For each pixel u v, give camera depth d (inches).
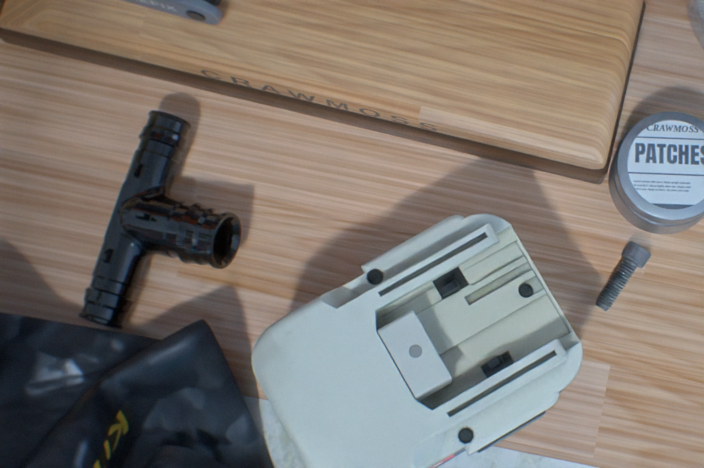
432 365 19.90
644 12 24.43
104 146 23.53
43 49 23.57
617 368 23.20
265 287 23.20
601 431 22.99
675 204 22.38
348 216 23.49
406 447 19.65
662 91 24.17
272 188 23.52
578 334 23.28
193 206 22.12
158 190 22.53
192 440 22.19
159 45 22.20
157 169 22.54
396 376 19.85
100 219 23.29
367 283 20.64
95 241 23.21
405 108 22.19
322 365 19.83
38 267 23.09
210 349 21.55
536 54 22.46
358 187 23.59
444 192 23.65
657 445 22.99
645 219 22.82
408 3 22.53
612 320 23.36
